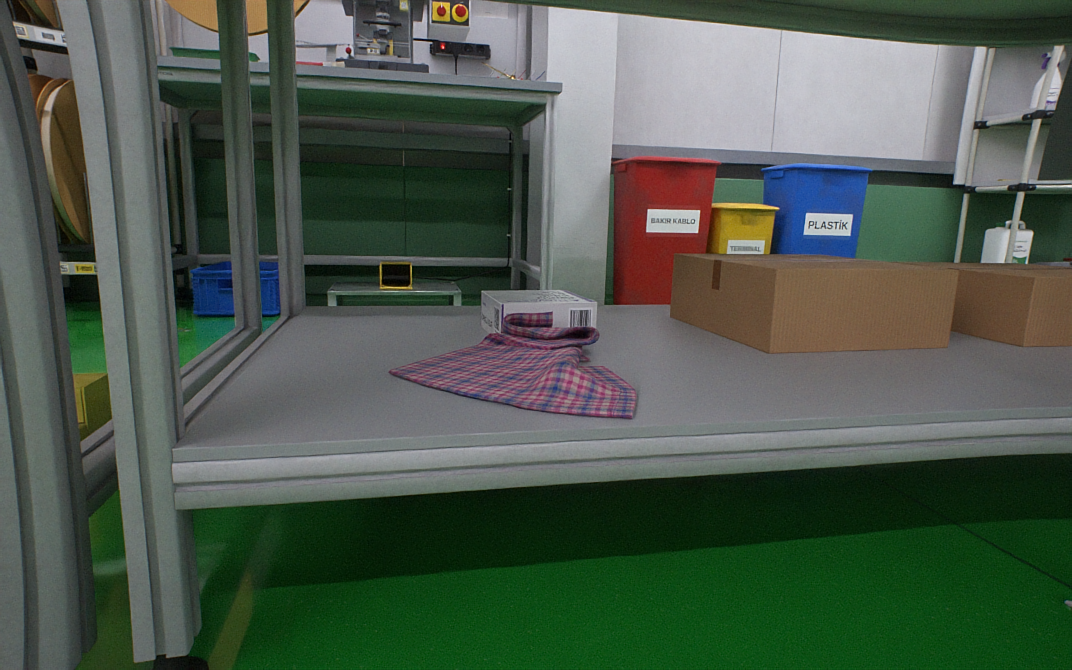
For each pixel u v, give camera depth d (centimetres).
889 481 102.9
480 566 75.3
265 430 54.9
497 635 63.2
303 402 62.9
